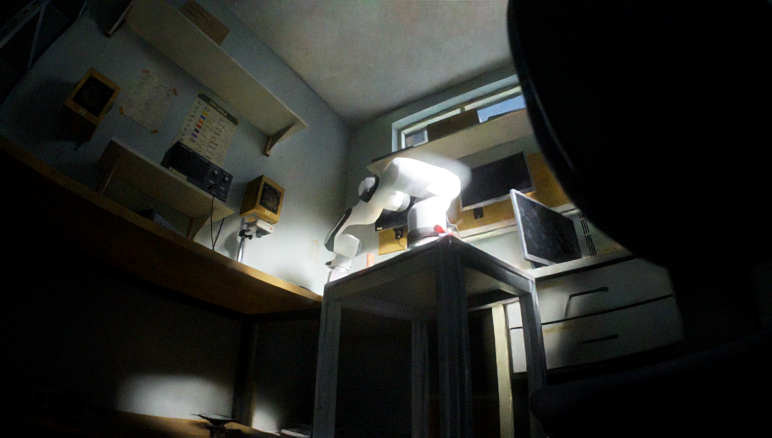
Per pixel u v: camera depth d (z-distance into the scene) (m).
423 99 2.609
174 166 1.125
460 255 0.588
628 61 0.207
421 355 0.972
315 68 2.370
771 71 0.114
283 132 1.911
